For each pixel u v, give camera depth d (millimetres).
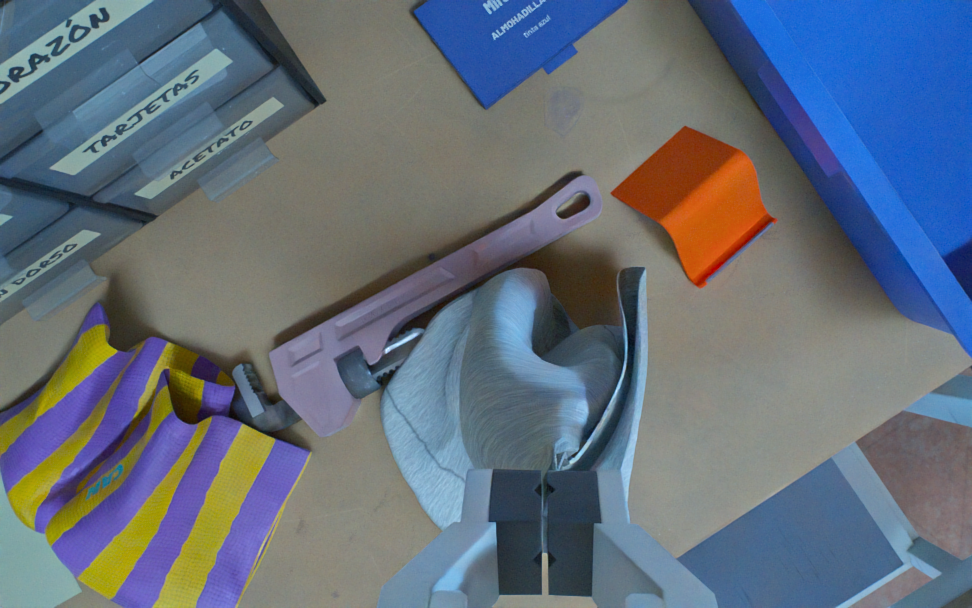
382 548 505
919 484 1361
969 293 485
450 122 509
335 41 514
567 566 141
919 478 1361
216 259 514
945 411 764
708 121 500
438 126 509
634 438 478
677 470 496
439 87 509
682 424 497
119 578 463
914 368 490
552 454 158
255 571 506
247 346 512
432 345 479
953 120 489
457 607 118
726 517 494
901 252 385
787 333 495
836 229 495
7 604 515
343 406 481
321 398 485
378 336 484
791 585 1122
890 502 1229
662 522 496
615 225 502
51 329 519
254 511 500
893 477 1364
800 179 496
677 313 498
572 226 484
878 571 1117
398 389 479
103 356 444
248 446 484
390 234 509
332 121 513
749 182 461
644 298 443
